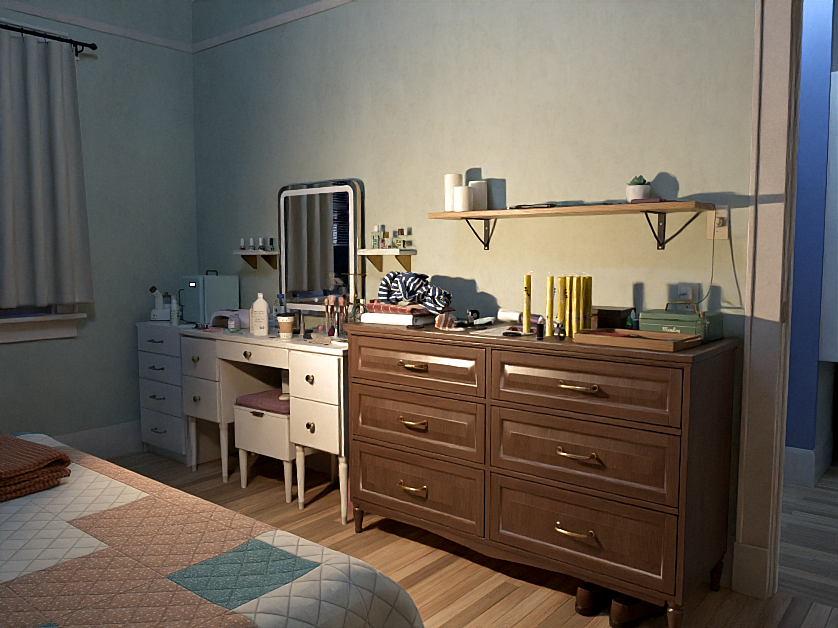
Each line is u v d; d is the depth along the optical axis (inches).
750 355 88.45
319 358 113.43
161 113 157.18
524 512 90.10
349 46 130.20
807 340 130.66
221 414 133.43
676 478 77.04
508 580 94.76
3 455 64.37
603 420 82.25
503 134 110.25
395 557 102.06
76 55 140.79
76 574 46.66
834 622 83.19
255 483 134.91
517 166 109.03
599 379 82.37
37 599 43.22
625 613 81.74
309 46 137.07
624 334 85.37
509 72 108.79
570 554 86.16
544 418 87.24
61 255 135.76
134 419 156.10
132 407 155.57
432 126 119.10
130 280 153.63
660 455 78.28
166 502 59.73
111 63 147.53
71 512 57.87
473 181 110.31
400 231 121.60
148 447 156.52
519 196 109.17
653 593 79.68
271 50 144.40
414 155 122.04
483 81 111.95
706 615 85.19
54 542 51.83
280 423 123.14
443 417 97.67
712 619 84.25
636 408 79.54
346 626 43.11
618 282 99.76
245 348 125.89
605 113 99.26
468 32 113.13
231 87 153.77
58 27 138.64
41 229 132.22
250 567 47.80
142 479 65.74
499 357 90.91
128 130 151.34
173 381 145.03
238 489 131.53
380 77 125.83
